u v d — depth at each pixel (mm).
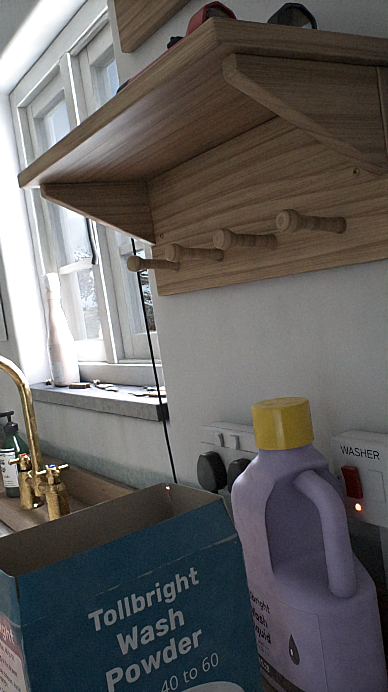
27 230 1702
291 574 605
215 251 812
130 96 585
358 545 722
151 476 1138
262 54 507
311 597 581
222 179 792
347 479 657
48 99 1526
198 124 684
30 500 1408
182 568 488
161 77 537
